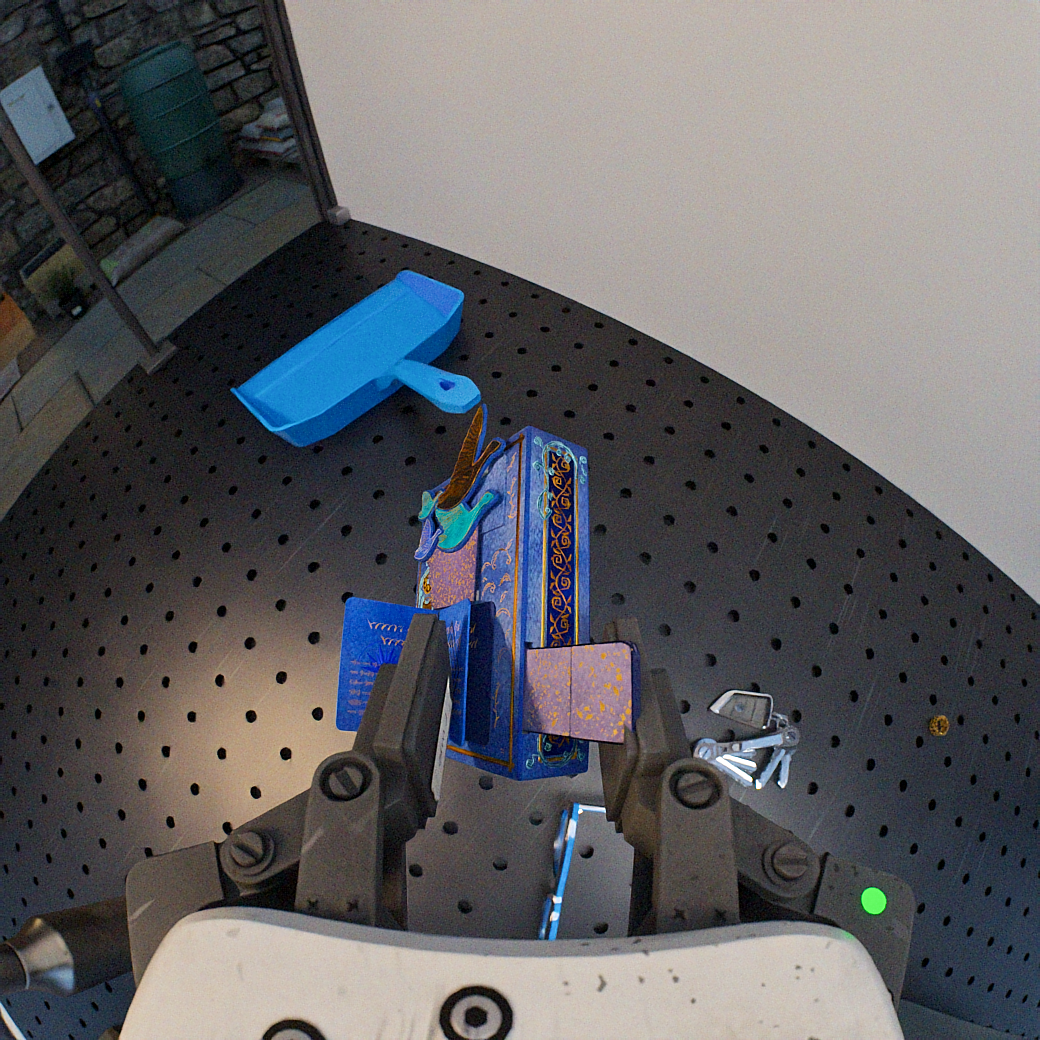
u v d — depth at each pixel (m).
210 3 1.588
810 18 0.189
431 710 0.093
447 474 0.488
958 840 0.305
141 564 0.444
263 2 0.347
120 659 0.396
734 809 0.070
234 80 2.219
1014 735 0.344
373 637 0.130
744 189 0.351
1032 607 0.408
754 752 0.362
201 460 0.502
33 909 0.252
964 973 0.231
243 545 0.454
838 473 0.490
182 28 1.594
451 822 0.357
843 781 0.349
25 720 0.353
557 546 0.124
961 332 0.304
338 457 0.499
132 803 0.332
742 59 0.249
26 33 0.793
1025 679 0.371
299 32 0.409
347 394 0.476
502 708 0.111
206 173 2.240
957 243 0.253
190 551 0.451
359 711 0.121
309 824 0.062
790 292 0.406
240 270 2.045
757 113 0.283
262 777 0.357
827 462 0.496
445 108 0.445
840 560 0.443
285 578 0.439
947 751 0.348
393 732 0.078
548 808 0.353
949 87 0.165
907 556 0.444
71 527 0.464
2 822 0.292
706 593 0.431
